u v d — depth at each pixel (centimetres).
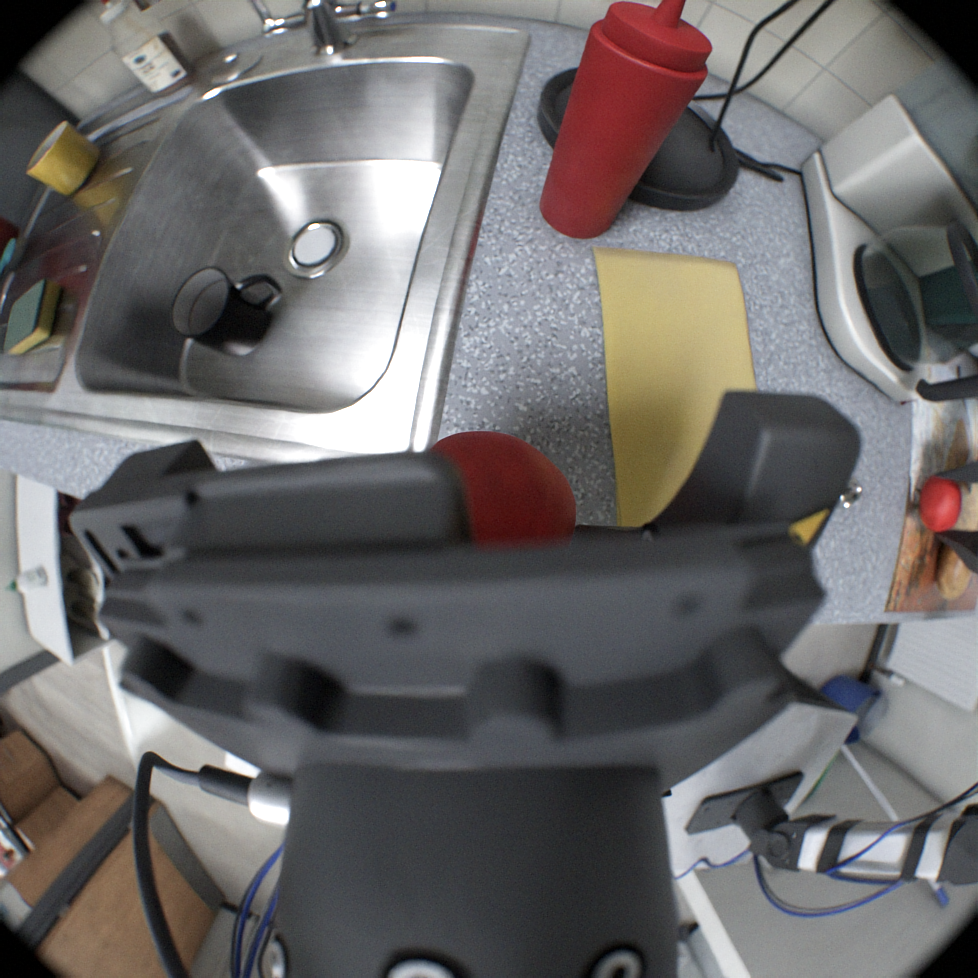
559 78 20.7
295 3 15.2
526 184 23.7
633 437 25.3
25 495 64.6
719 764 35.6
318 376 40.7
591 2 16.9
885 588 28.1
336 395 41.0
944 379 26.4
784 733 35.9
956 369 26.7
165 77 16.0
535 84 22.5
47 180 14.3
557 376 25.1
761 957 29.8
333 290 39.9
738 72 13.0
